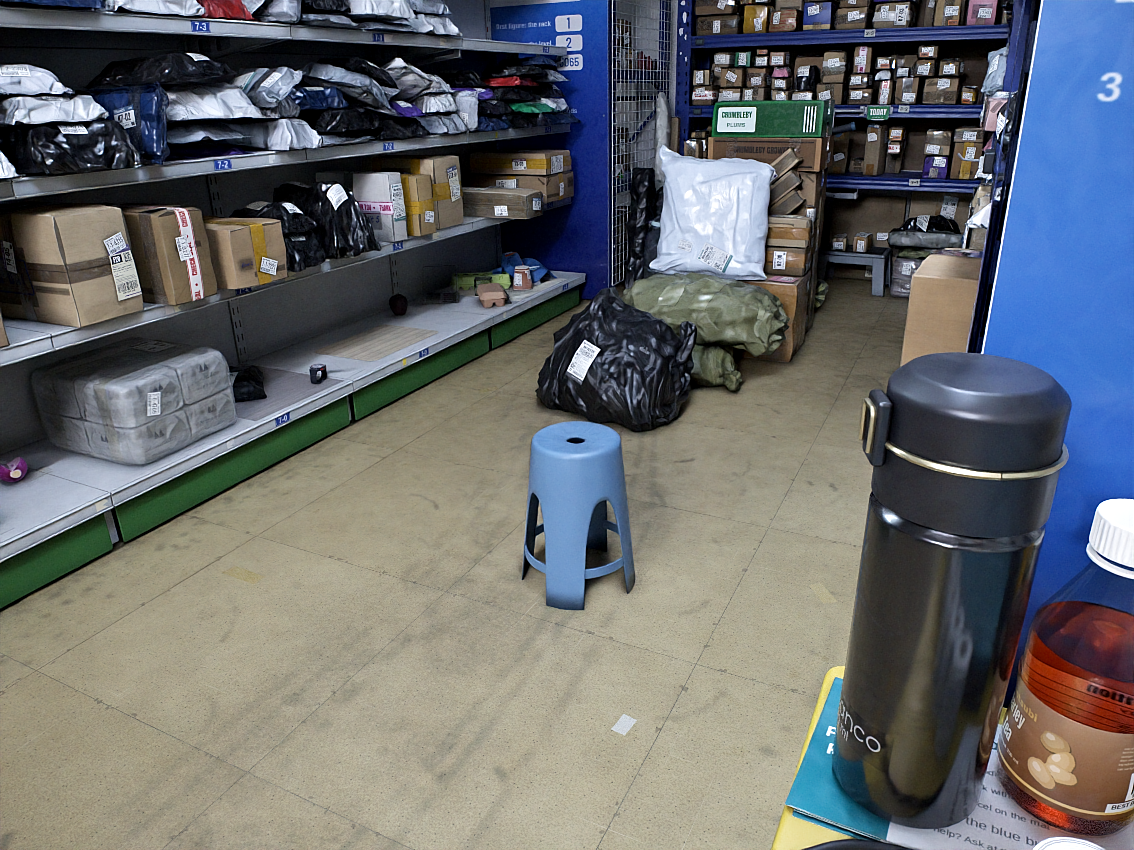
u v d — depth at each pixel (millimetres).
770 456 2507
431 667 1616
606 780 1339
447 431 2746
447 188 3151
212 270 2169
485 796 1313
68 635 1728
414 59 3545
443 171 3120
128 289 1993
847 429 2692
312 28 2431
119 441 2094
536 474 1745
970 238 1182
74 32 2220
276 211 2420
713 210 3255
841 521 2124
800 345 3517
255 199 2889
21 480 2059
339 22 2468
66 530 1897
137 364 2186
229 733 1453
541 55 3998
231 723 1477
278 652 1667
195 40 2517
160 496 2145
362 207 2919
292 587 1889
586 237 4237
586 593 1845
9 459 2183
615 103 4007
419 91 3004
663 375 2657
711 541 2045
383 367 2872
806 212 3336
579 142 4070
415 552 2024
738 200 3207
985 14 3737
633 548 2022
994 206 428
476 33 3927
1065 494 408
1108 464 394
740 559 1964
